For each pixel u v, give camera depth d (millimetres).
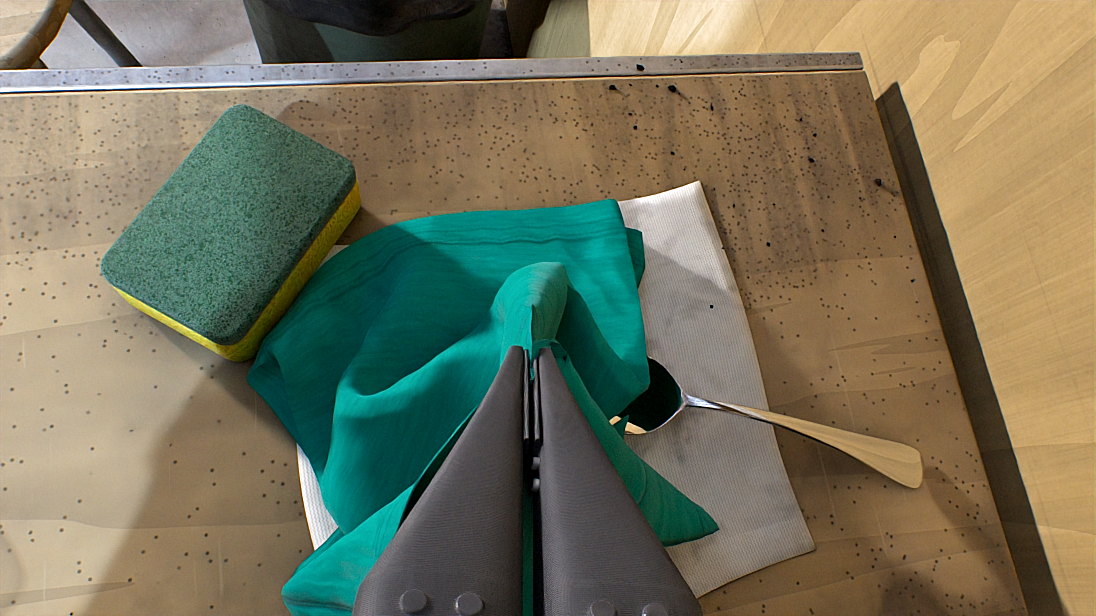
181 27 1317
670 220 395
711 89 425
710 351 379
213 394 332
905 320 406
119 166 353
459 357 329
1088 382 357
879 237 418
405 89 390
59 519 308
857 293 405
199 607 308
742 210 407
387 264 356
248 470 326
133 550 310
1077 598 373
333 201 331
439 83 395
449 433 323
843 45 504
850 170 427
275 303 326
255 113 339
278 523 323
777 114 428
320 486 324
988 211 403
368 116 382
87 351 328
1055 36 356
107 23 1294
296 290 340
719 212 404
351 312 348
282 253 320
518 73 406
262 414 334
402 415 313
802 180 419
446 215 373
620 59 421
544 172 392
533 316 215
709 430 367
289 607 303
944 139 427
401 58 1027
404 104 388
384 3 884
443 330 343
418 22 937
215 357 337
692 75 426
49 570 303
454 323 346
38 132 350
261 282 315
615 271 362
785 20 565
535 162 392
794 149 424
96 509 312
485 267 360
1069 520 373
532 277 274
